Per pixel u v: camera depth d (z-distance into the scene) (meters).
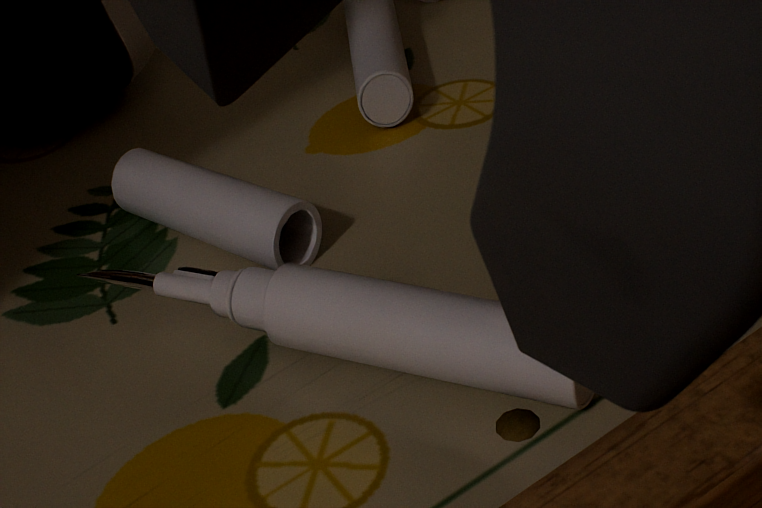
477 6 0.354
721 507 0.187
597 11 0.072
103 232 0.282
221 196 0.255
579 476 0.191
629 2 0.069
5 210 0.300
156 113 0.331
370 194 0.275
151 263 0.267
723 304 0.087
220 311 0.234
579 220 0.091
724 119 0.070
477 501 0.190
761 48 0.065
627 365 0.109
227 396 0.223
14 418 0.229
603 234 0.090
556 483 0.191
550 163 0.087
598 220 0.089
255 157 0.299
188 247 0.269
